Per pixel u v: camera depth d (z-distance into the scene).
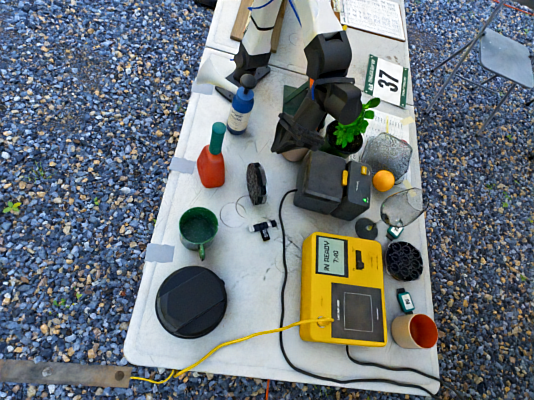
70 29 1.831
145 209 1.558
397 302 0.879
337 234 0.914
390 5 1.393
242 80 0.785
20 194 1.440
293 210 0.908
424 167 2.109
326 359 0.777
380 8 1.366
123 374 1.276
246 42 0.880
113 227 1.487
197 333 0.697
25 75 1.672
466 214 2.042
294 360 0.759
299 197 0.868
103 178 1.564
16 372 1.199
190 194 0.852
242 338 0.739
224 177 0.869
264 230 0.853
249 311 0.776
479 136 2.347
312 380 0.752
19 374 1.199
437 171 2.119
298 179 0.925
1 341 1.235
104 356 1.294
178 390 1.310
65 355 1.266
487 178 2.202
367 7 1.347
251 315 0.774
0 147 1.497
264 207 0.890
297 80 1.101
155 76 1.868
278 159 0.961
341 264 0.798
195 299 0.692
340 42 0.635
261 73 1.058
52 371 1.225
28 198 1.451
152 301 0.733
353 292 0.778
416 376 0.815
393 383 0.789
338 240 0.821
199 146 0.913
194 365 0.695
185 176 0.868
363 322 0.756
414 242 0.967
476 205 2.081
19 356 1.229
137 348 0.692
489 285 1.879
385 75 1.218
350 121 0.668
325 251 0.801
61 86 1.692
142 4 2.044
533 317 1.860
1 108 1.562
